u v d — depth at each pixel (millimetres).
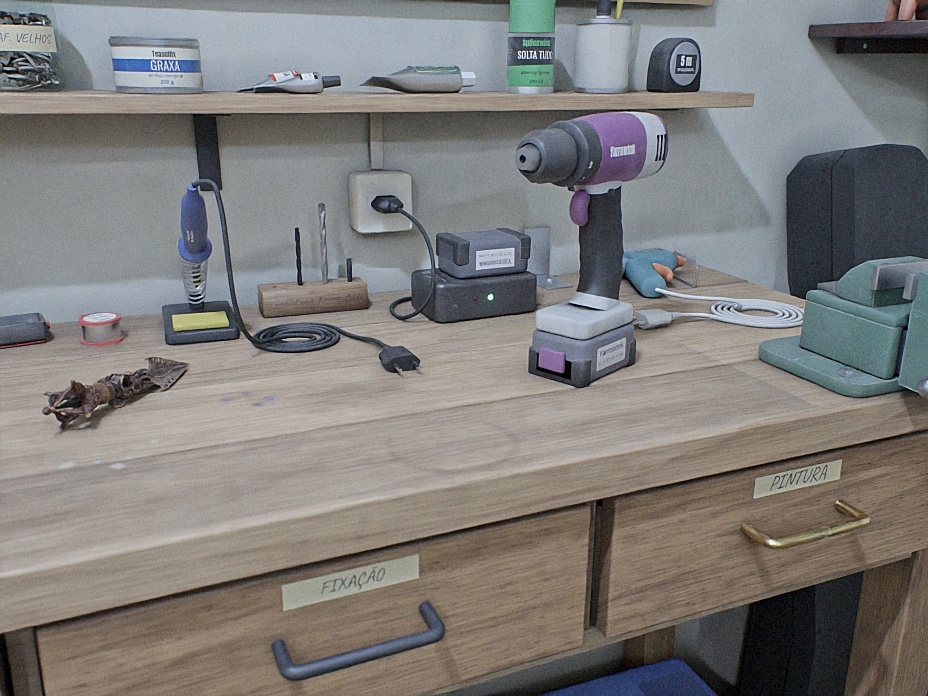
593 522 726
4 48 805
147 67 846
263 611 595
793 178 1330
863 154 1237
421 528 615
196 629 578
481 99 978
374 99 928
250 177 1020
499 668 699
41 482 612
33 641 559
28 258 950
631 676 1216
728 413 746
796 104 1321
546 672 1454
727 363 873
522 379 819
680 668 1233
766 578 802
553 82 1058
